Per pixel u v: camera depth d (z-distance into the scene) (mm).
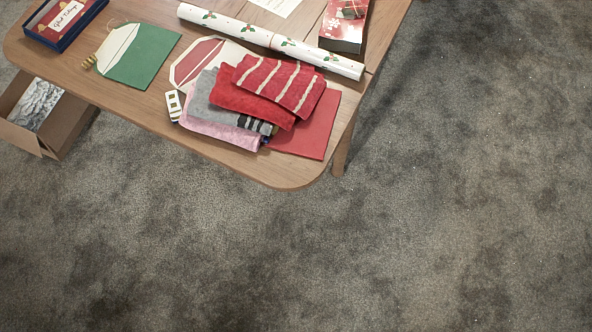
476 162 1921
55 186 1885
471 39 2191
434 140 1964
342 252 1770
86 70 1197
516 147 1950
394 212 1834
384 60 2135
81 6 1278
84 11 1270
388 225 1813
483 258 1753
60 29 1245
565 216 1818
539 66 2129
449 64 2127
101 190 1877
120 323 1658
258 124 1073
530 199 1851
